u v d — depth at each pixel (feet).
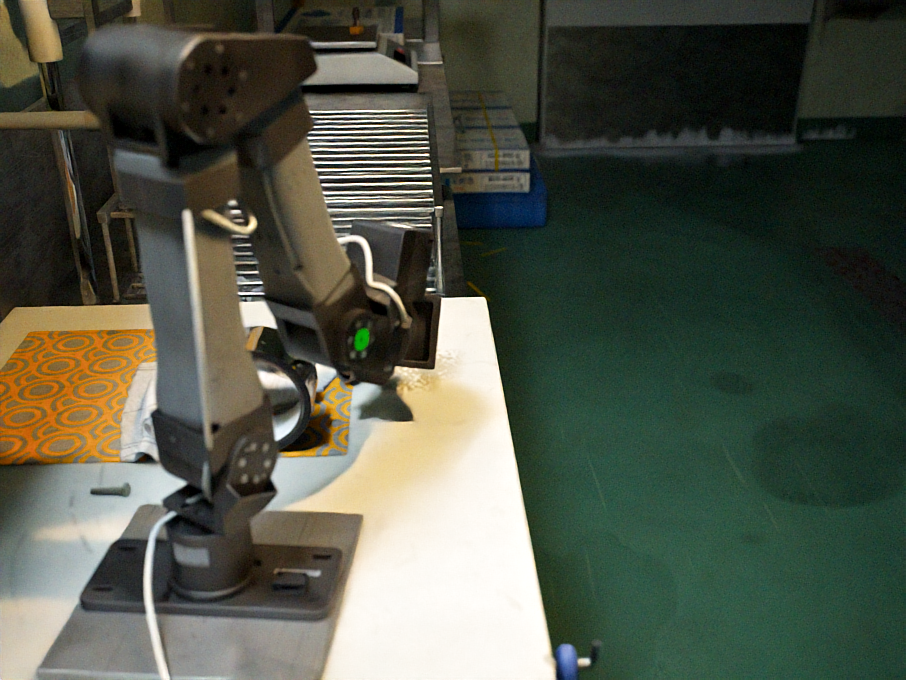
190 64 1.816
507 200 12.855
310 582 2.411
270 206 2.217
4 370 3.580
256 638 2.284
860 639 6.125
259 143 2.102
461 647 2.306
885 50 16.489
